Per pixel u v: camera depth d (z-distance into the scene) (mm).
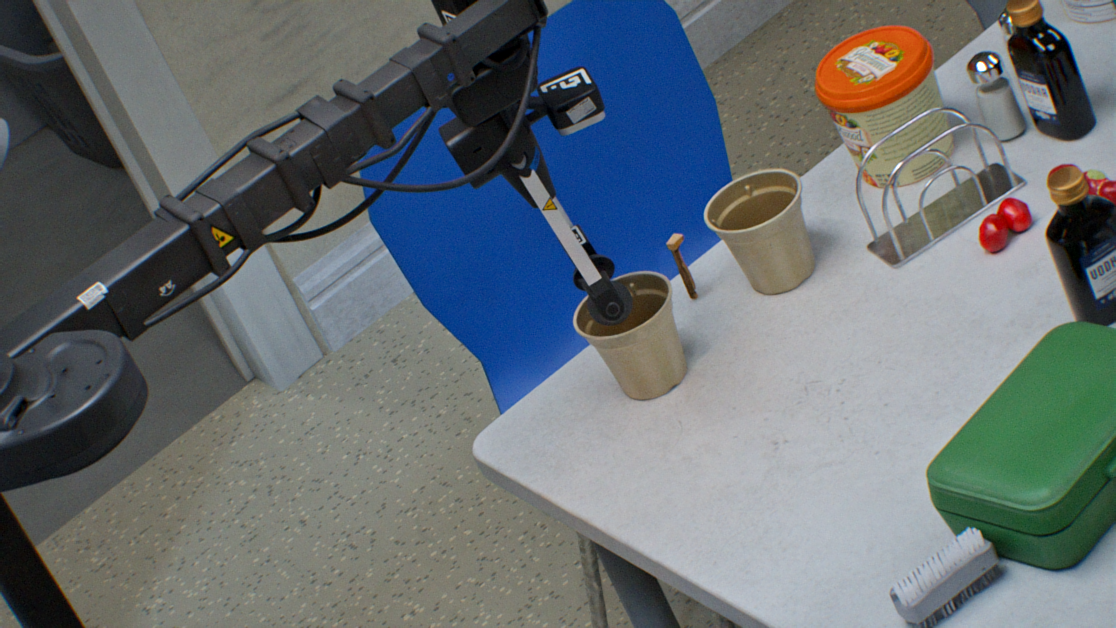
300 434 4398
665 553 2595
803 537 2540
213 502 4346
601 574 3870
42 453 2234
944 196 2848
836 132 4482
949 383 2628
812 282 2828
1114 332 2468
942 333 2688
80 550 4382
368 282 4540
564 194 3351
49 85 5171
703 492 2641
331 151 2435
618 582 2888
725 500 2620
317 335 4534
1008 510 2364
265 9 4340
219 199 2397
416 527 4106
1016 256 2736
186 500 4377
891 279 2783
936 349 2673
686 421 2733
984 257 2754
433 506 4129
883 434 2607
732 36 4793
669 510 2640
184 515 4349
